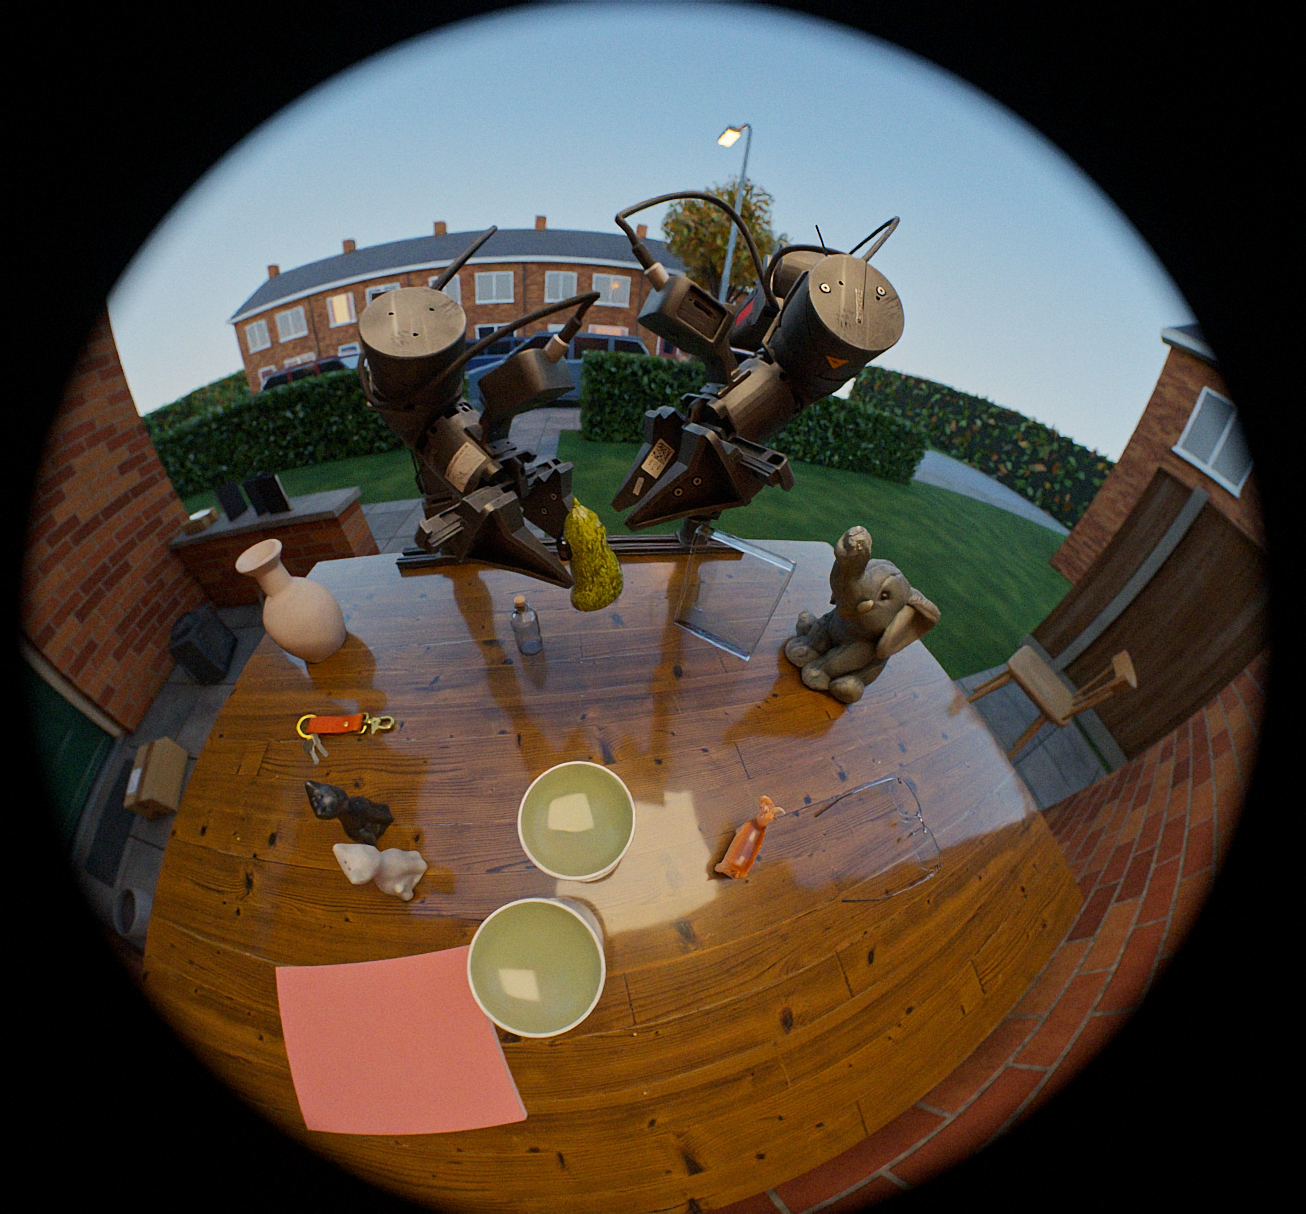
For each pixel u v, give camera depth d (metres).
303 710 0.340
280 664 0.380
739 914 0.262
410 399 0.147
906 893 0.267
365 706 0.368
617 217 0.109
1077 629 1.461
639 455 0.241
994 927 0.214
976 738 0.430
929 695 0.495
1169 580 0.751
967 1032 0.131
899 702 0.478
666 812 0.336
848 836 0.322
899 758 0.401
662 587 0.624
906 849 0.306
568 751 0.375
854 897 0.270
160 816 0.483
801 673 0.505
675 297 0.134
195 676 0.879
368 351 0.116
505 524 0.190
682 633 0.541
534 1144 0.087
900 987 0.191
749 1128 0.106
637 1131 0.107
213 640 0.968
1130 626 1.050
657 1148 0.094
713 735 0.412
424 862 0.254
